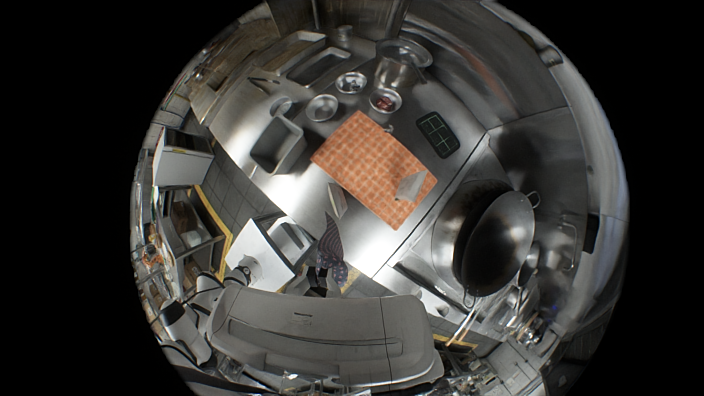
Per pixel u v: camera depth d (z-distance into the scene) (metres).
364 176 0.444
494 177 0.573
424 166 0.465
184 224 0.629
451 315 0.644
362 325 0.091
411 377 0.057
